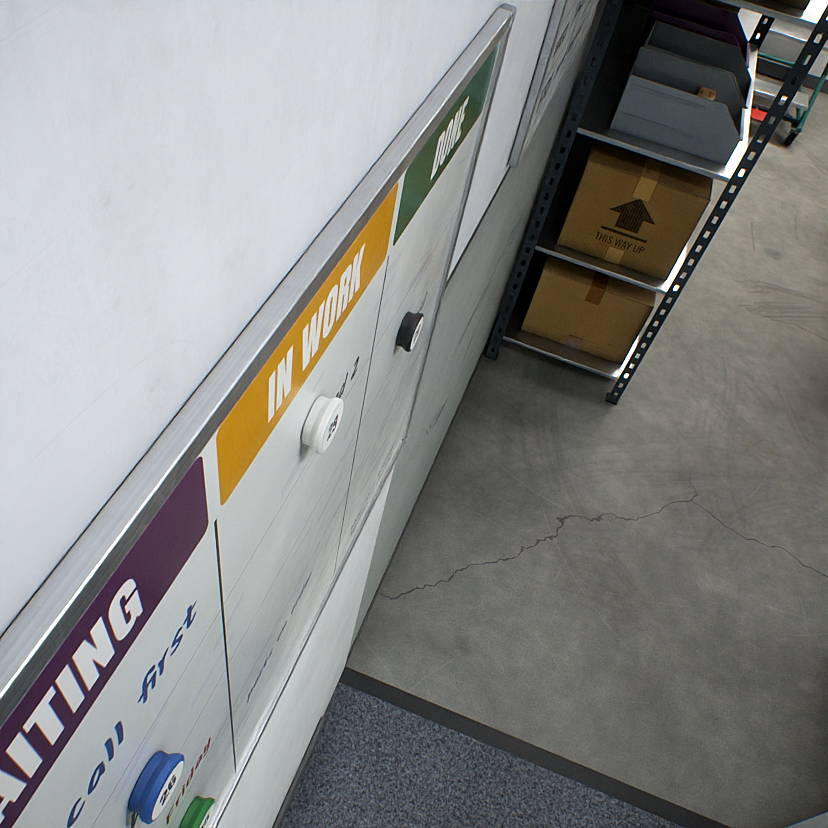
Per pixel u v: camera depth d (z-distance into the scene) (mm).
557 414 2605
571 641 2070
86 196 202
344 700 1866
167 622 372
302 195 359
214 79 243
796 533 2445
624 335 2545
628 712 1968
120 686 342
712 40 2185
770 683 2089
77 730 312
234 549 441
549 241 2355
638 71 2108
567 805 1797
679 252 2239
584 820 1782
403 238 571
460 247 996
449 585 2117
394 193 490
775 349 3034
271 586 586
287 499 526
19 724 259
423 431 1525
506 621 2076
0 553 227
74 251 206
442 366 1389
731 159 2052
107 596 290
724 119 1941
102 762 358
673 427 2659
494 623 2066
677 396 2763
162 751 447
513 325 2680
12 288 188
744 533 2410
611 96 2174
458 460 2405
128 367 259
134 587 313
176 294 273
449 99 524
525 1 759
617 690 2002
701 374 2863
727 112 1926
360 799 1730
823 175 4054
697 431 2666
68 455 243
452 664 1972
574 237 2315
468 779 1797
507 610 2097
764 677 2098
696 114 1954
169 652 394
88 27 179
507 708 1922
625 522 2359
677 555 2312
